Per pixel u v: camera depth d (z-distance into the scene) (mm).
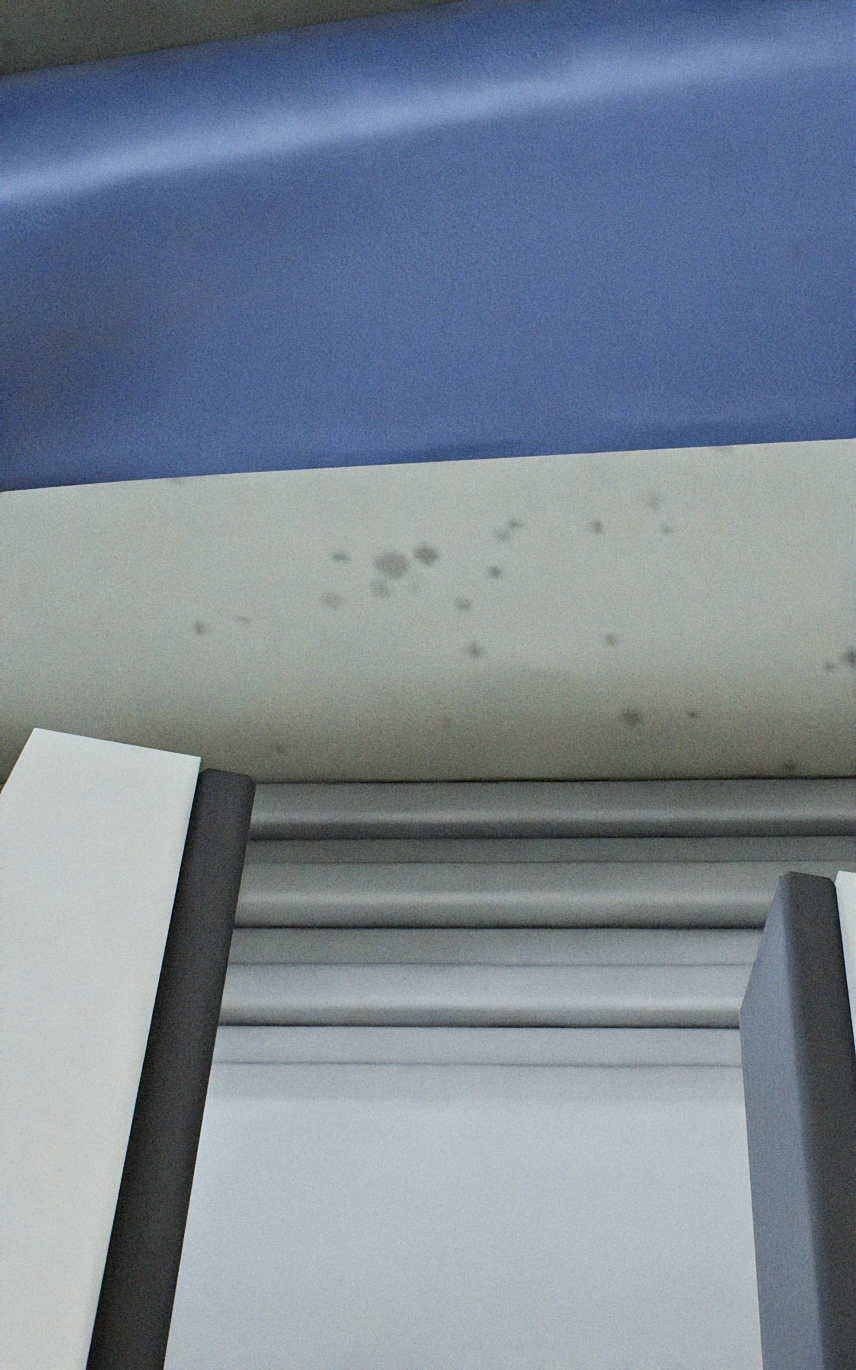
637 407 181
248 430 182
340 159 174
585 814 233
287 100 175
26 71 186
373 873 230
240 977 226
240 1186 225
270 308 177
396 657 229
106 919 97
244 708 234
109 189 176
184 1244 230
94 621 230
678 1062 218
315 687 232
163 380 180
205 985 97
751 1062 108
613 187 173
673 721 230
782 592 221
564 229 175
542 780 236
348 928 230
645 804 232
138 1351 82
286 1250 229
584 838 233
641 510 217
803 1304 92
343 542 222
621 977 222
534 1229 224
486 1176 221
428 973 224
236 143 175
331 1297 233
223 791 106
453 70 174
